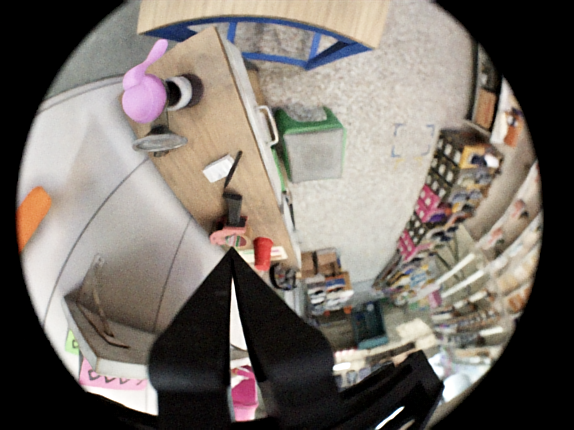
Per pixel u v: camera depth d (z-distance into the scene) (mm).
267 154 418
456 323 929
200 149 322
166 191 394
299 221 1671
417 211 1452
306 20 128
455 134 715
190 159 338
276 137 406
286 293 1833
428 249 1549
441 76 476
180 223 439
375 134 959
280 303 55
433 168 1052
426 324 4511
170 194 410
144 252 286
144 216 305
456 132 745
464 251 1140
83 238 139
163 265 337
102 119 165
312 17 123
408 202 1464
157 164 336
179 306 345
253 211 475
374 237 1953
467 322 732
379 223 1729
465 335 679
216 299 51
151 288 277
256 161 354
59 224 90
